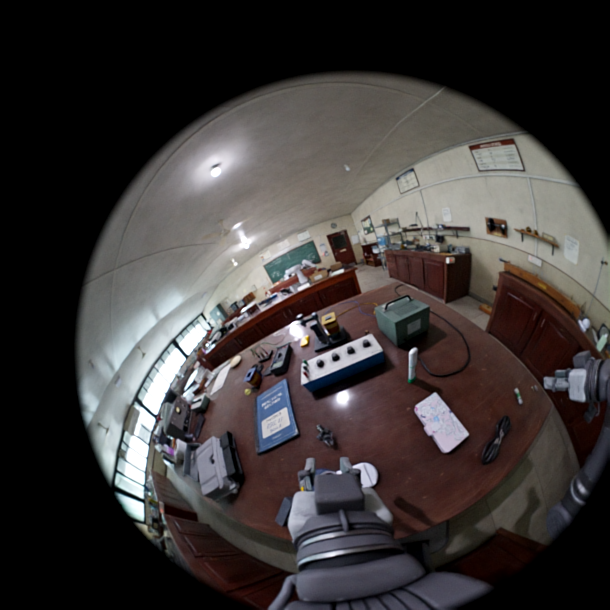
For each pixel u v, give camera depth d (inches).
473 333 17.04
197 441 15.28
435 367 15.76
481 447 7.36
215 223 36.45
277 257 219.04
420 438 10.76
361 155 27.46
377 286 135.81
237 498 7.16
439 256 64.04
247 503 6.95
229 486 7.75
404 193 70.10
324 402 17.17
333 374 17.51
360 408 15.21
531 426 4.77
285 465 11.68
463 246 60.83
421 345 19.06
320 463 11.45
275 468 11.43
